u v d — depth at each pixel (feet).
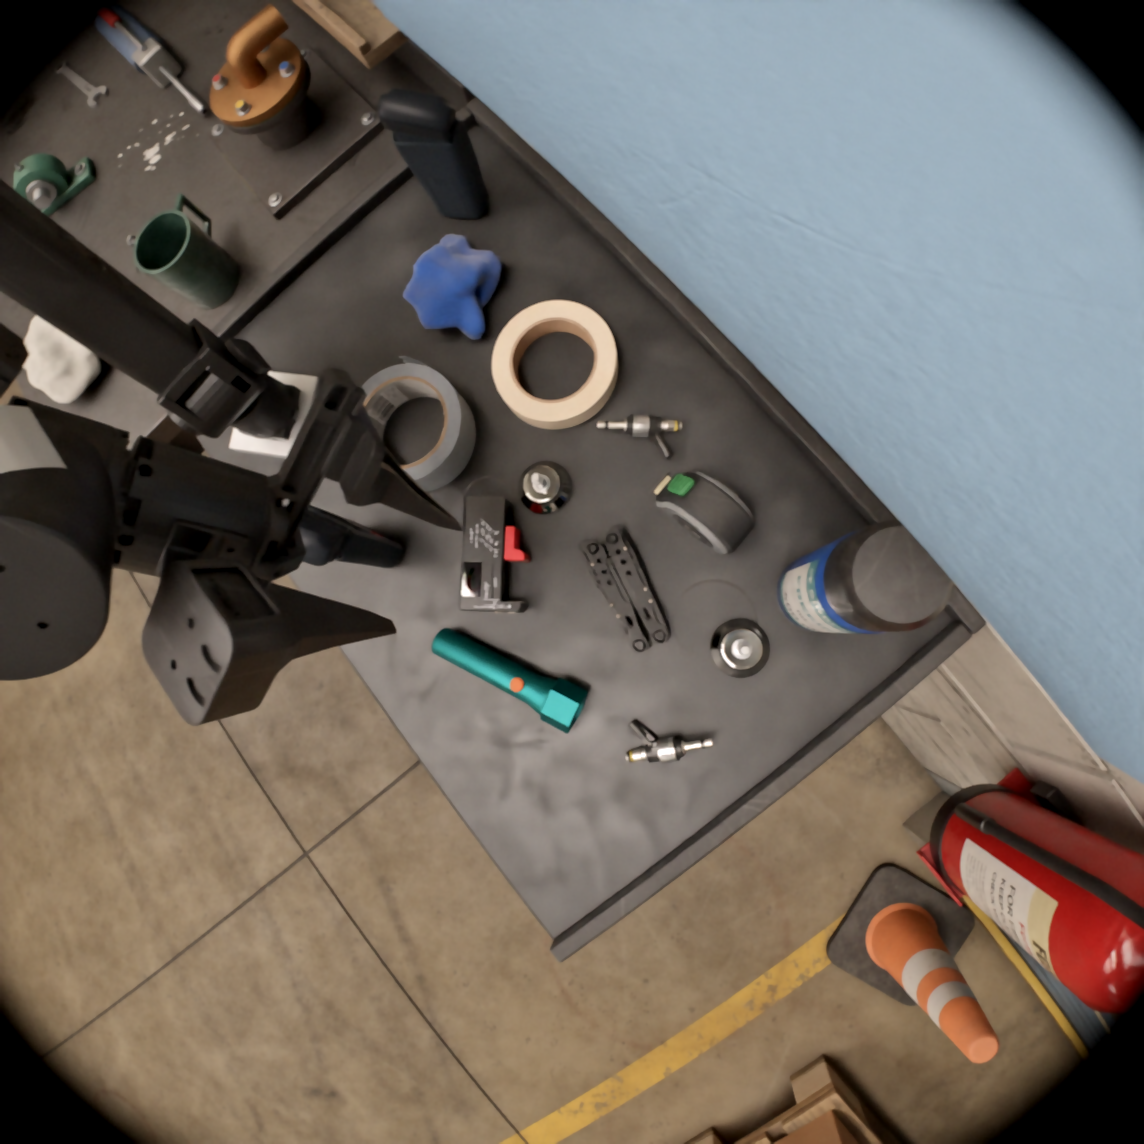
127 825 5.503
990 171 0.190
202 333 1.539
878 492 0.398
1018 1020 4.140
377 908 5.040
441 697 1.871
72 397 2.386
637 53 0.272
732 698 1.736
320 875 5.153
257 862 5.251
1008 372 0.227
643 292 1.893
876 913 4.362
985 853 2.144
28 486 0.562
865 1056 4.313
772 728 1.711
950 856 2.399
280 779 5.288
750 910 4.579
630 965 4.676
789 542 1.753
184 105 2.567
